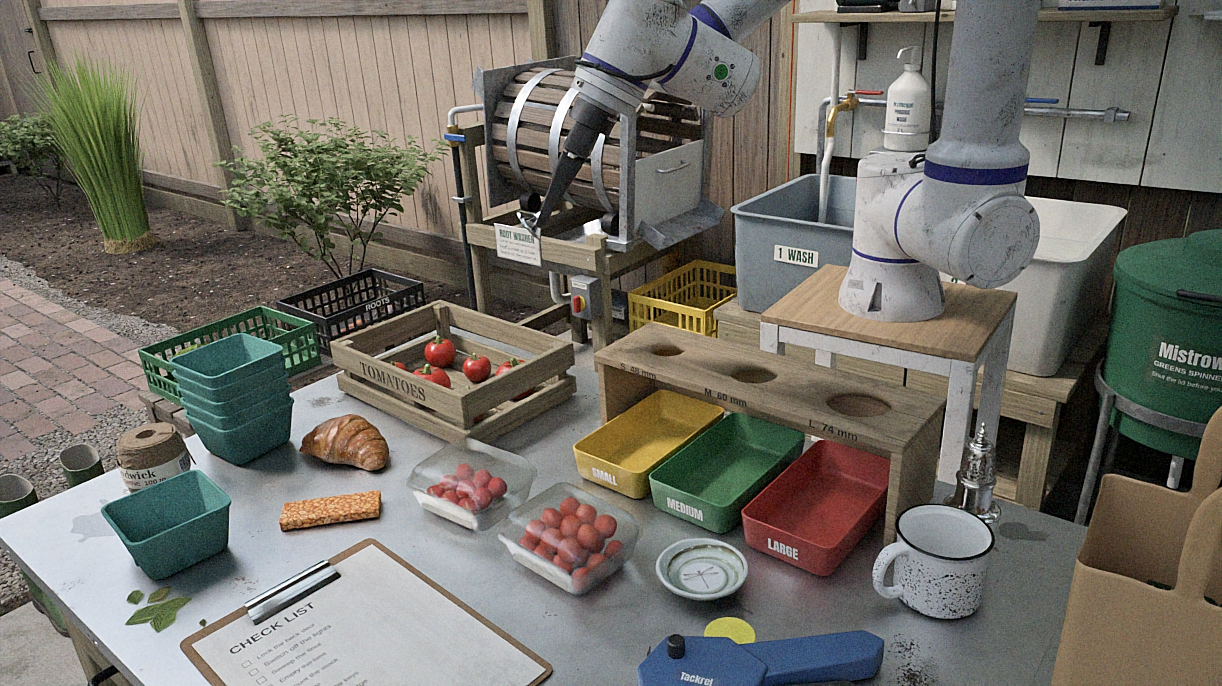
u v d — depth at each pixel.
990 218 1.351
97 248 5.462
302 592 0.918
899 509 0.931
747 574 0.885
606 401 1.163
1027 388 2.023
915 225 1.455
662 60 1.157
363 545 0.998
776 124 2.945
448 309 1.468
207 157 5.748
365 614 0.888
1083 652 0.583
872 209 1.569
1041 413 2.014
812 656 0.768
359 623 0.876
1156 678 0.561
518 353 1.480
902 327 1.587
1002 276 1.401
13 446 3.106
